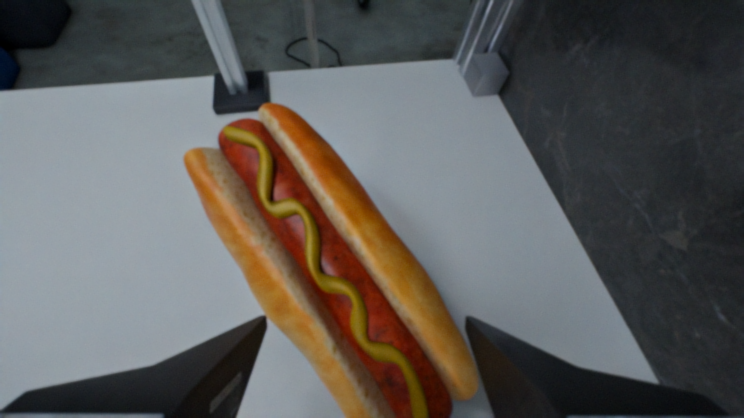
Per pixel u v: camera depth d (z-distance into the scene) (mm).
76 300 248
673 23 206
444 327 114
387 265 115
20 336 233
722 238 196
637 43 229
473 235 301
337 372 106
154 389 70
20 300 245
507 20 352
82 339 235
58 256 263
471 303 269
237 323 248
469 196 323
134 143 325
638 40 228
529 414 75
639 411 65
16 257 261
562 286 282
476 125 373
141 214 287
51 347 231
